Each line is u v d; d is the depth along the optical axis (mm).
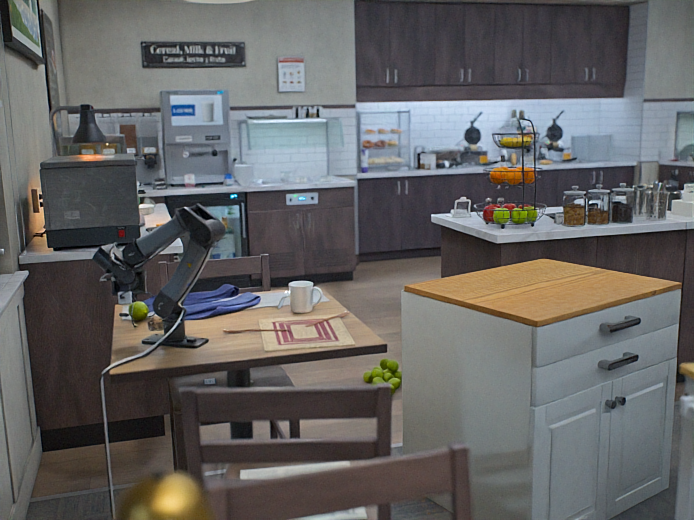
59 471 2961
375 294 5770
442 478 1173
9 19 2994
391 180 6913
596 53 7490
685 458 1512
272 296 2648
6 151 2902
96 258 2127
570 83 7471
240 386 2342
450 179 7077
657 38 7341
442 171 7007
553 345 2205
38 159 3878
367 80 6883
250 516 1087
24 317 3001
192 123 5819
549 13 7267
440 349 2521
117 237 3113
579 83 7499
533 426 2210
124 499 740
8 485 2414
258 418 1479
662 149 7595
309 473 1112
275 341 2108
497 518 2397
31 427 2944
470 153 7405
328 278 6221
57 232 3043
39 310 3028
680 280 3578
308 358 2022
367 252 6980
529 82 7343
